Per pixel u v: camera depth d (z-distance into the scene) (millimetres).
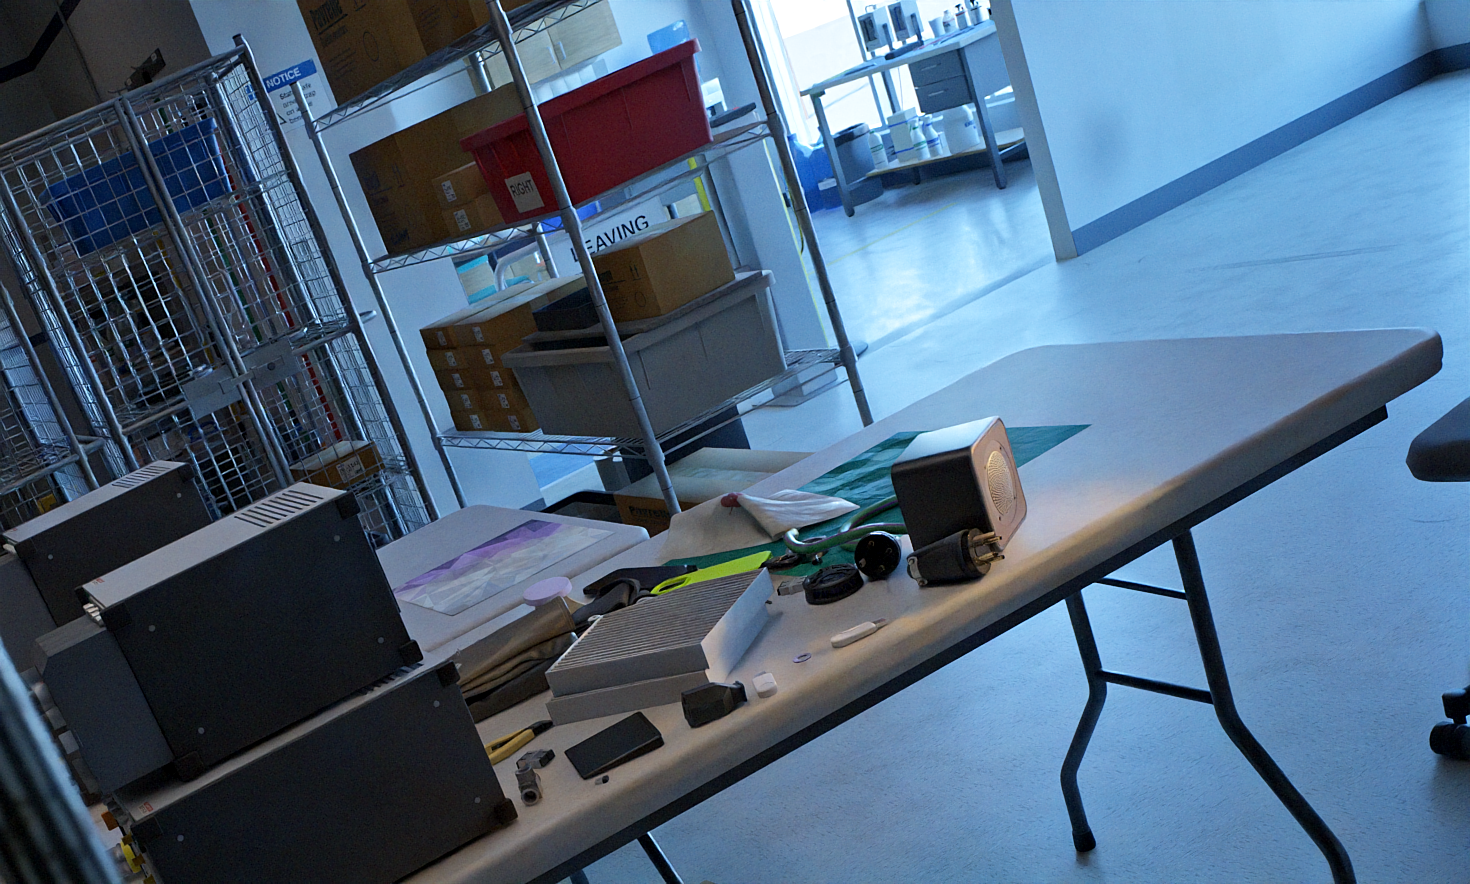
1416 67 7002
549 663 2011
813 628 1857
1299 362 2015
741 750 1711
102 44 6538
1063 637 3465
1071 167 6545
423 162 4162
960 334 6242
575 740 1837
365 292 5714
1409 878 2306
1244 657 3074
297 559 1599
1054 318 5898
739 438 4258
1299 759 2689
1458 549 3123
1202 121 6706
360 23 4034
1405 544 3228
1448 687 2706
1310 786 2607
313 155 5564
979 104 8652
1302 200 6015
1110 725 3042
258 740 1649
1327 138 6781
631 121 3493
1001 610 1786
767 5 11238
